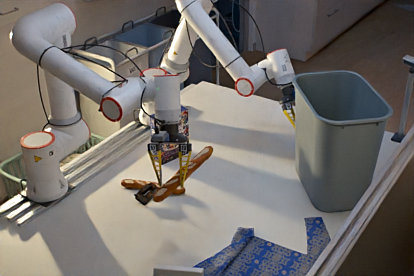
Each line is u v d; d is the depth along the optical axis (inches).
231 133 97.35
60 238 74.76
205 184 84.71
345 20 212.95
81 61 130.09
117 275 68.86
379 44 211.58
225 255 70.73
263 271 69.01
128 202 81.19
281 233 75.06
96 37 139.20
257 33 205.08
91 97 66.96
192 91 111.31
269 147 93.35
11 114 124.11
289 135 96.54
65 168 87.36
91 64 128.58
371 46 210.02
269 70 87.84
